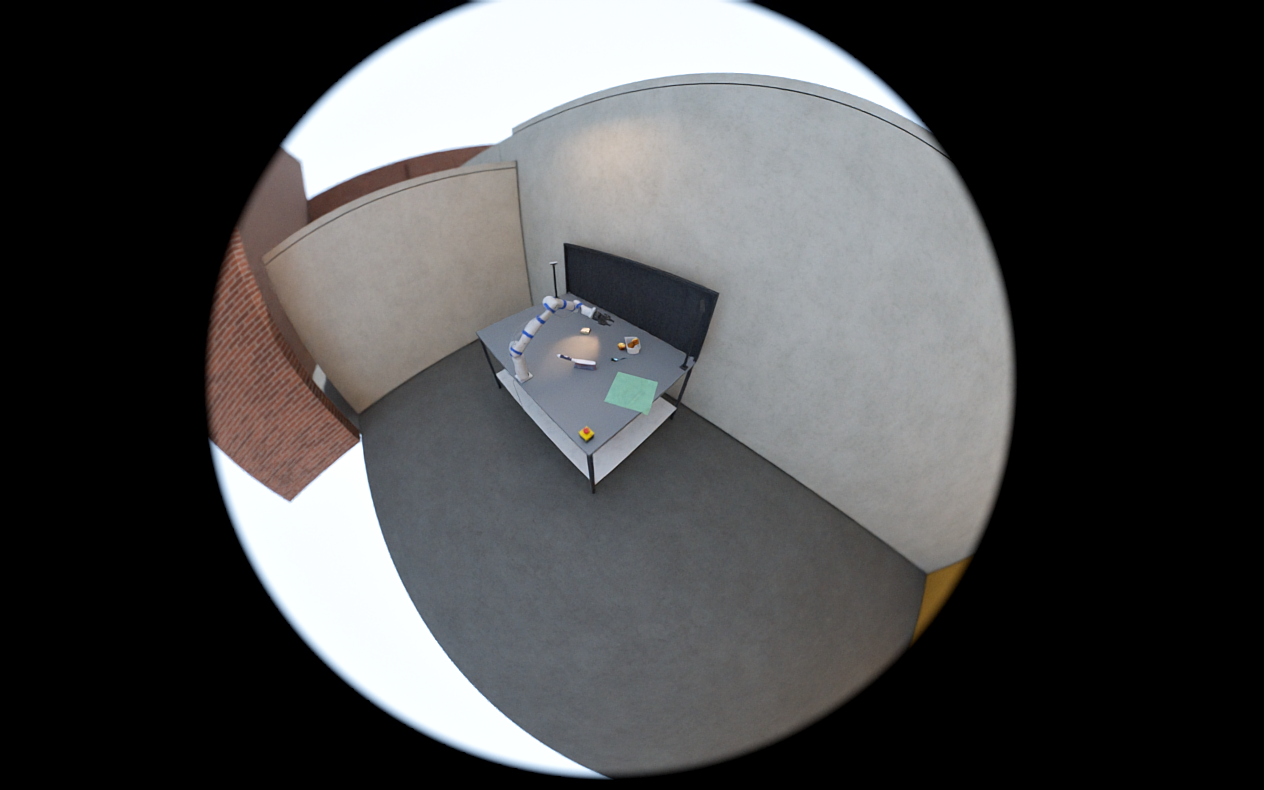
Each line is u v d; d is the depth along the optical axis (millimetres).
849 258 910
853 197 662
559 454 2350
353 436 1958
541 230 2923
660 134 1235
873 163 407
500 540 1661
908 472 927
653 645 1053
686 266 1888
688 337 2029
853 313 1060
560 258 2992
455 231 2447
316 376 2854
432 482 1945
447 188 1976
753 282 1547
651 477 2202
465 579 1332
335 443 1721
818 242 1023
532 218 2900
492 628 1054
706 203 1427
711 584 1419
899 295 721
